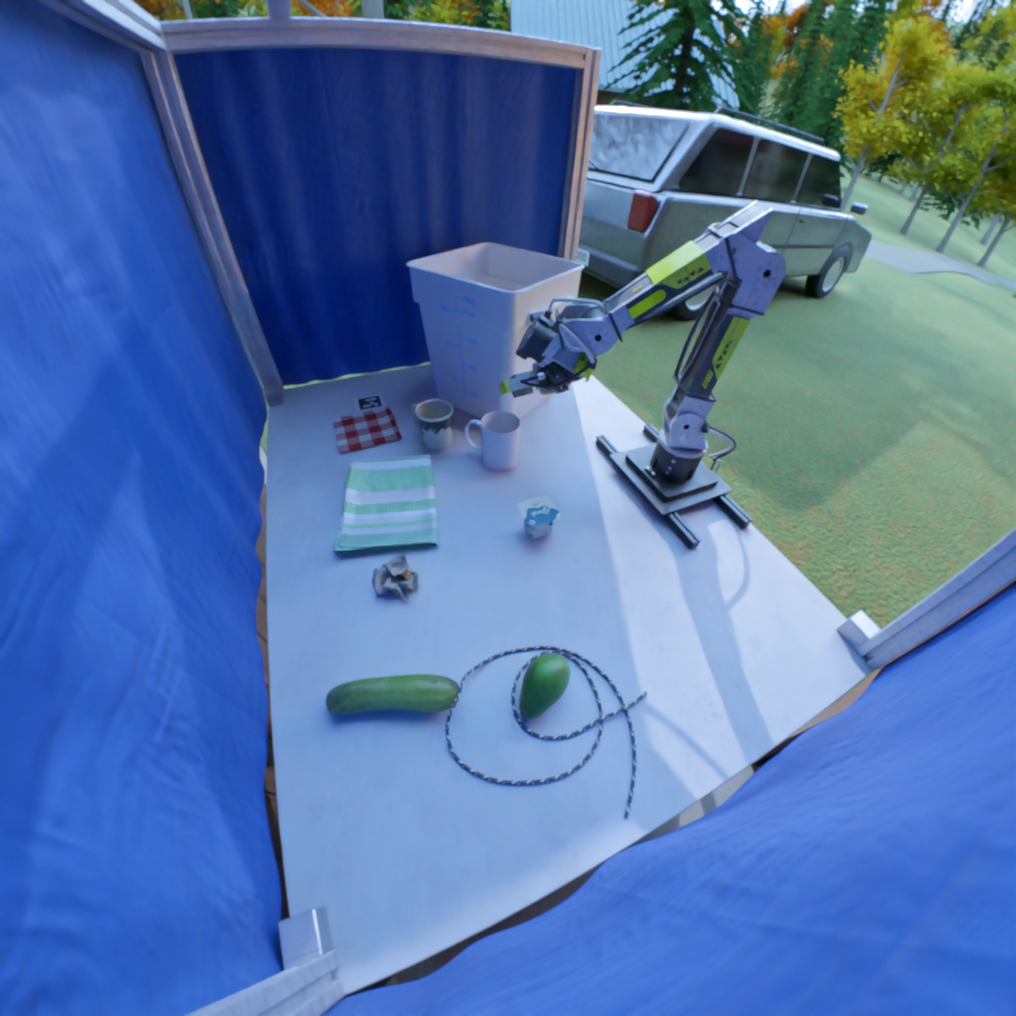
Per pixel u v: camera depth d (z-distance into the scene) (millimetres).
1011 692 173
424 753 462
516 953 255
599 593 633
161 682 299
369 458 829
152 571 336
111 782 221
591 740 483
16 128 238
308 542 669
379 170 780
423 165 803
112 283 363
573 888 869
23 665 183
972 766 127
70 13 289
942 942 65
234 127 634
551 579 647
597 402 1035
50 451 246
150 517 365
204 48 515
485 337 774
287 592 600
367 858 387
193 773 310
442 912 360
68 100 303
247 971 266
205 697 357
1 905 127
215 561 484
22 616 189
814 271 4103
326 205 784
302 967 266
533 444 893
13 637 181
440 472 811
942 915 71
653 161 2652
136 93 465
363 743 465
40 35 266
